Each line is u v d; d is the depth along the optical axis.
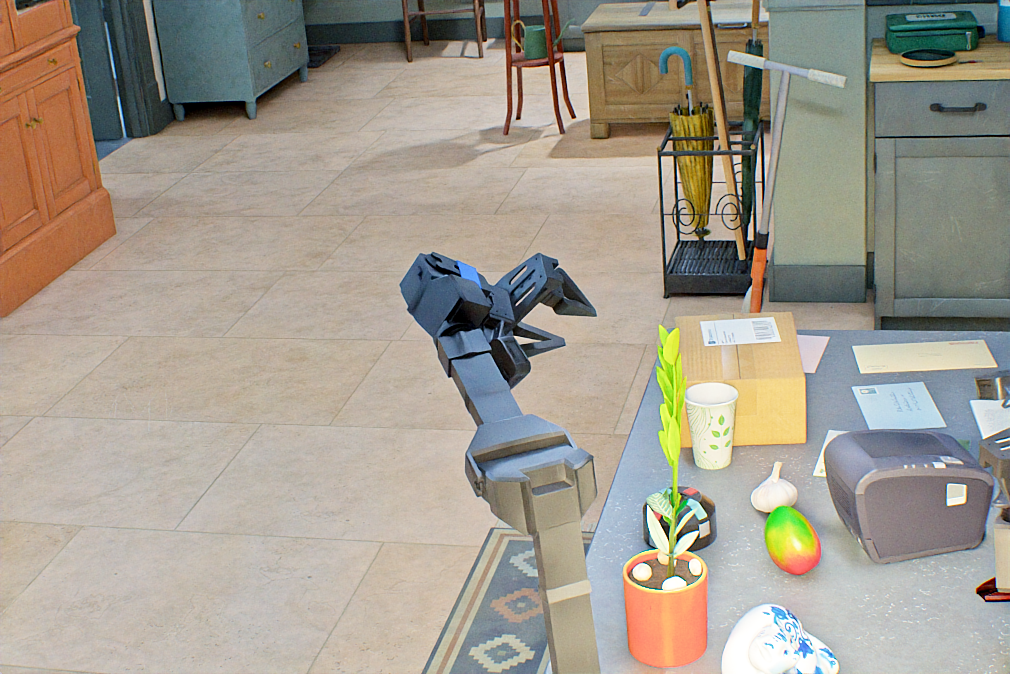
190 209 6.428
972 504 2.025
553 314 5.031
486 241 5.740
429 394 4.546
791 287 4.930
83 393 4.768
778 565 2.027
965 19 4.452
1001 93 4.273
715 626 1.942
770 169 4.526
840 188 4.790
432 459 4.162
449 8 8.988
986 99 4.289
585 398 4.430
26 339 5.229
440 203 6.207
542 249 5.608
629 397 4.411
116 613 3.577
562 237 5.708
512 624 3.391
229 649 3.402
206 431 4.443
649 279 5.243
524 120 7.258
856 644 1.879
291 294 5.406
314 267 5.641
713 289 5.031
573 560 1.423
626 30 6.636
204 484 4.140
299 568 3.698
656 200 6.009
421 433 4.313
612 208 5.965
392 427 4.364
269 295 5.416
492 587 3.537
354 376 4.712
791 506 2.200
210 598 3.605
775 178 4.544
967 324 4.599
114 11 7.369
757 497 2.170
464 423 4.348
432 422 4.371
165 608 3.580
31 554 3.865
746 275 4.987
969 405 2.439
